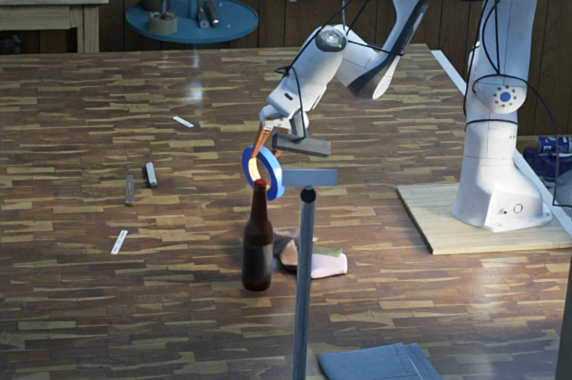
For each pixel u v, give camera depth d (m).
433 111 4.172
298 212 3.600
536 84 6.002
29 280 3.266
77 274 3.297
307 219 2.677
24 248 3.391
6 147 3.856
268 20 5.719
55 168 3.759
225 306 3.202
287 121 3.442
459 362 3.045
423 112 4.163
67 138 3.919
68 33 5.617
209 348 3.054
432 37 5.851
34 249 3.389
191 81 4.293
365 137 4.000
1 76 4.270
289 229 3.517
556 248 3.492
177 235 3.474
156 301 3.209
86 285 3.257
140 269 3.328
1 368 2.959
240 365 3.003
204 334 3.100
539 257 3.450
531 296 3.291
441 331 3.147
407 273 3.359
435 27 5.836
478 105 3.500
